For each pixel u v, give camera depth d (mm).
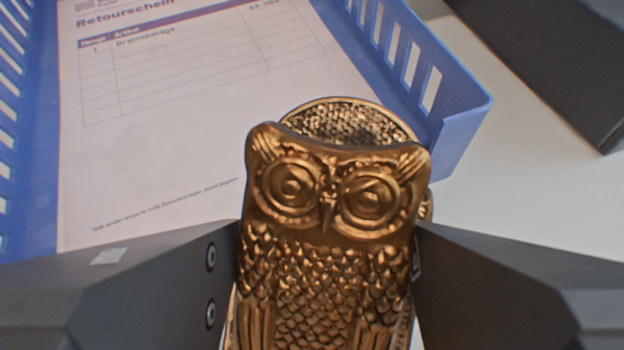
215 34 312
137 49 305
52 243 210
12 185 216
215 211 216
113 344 53
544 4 310
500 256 66
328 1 332
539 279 51
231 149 242
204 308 94
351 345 121
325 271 115
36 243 210
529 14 327
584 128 312
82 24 328
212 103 266
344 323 118
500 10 357
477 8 385
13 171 222
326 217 107
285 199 109
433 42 205
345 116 145
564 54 307
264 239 116
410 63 386
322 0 336
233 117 258
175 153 242
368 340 118
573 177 301
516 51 355
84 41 314
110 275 53
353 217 108
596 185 296
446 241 87
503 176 304
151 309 64
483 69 376
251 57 293
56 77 291
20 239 206
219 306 107
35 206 224
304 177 107
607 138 296
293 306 119
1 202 309
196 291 88
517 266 59
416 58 390
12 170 223
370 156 105
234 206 218
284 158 107
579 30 289
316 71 281
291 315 121
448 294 86
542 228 277
